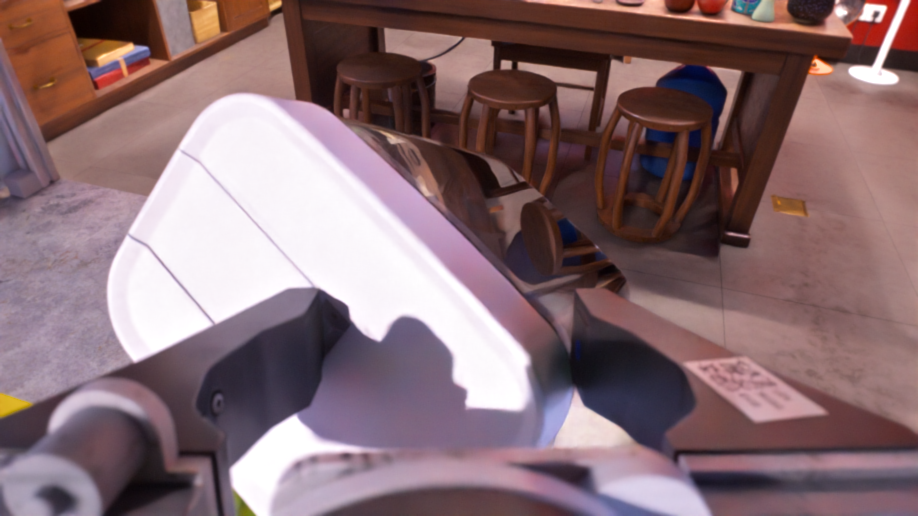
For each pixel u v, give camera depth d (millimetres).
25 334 598
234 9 3479
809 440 94
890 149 2652
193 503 82
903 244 2061
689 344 130
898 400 1507
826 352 1638
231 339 130
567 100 2993
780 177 2419
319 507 60
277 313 145
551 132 2044
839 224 2152
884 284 1882
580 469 69
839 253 2010
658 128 1779
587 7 1695
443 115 2355
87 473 72
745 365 119
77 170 2339
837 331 1706
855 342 1671
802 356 1624
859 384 1548
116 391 83
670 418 124
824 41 1566
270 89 3024
